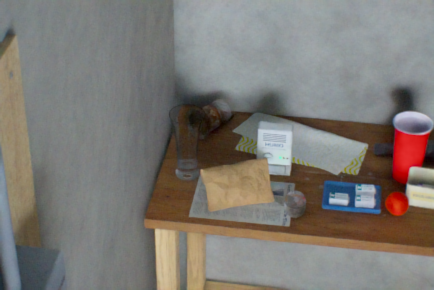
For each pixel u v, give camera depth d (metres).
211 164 2.522
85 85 1.768
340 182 2.447
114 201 2.093
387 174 2.496
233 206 2.374
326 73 2.631
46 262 1.336
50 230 1.626
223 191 2.355
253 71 2.661
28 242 1.457
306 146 2.587
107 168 2.000
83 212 1.836
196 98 2.734
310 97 2.679
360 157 2.553
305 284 3.050
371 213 2.365
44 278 1.309
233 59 2.649
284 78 2.659
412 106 2.648
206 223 2.327
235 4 2.559
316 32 2.569
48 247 1.623
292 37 2.587
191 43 2.641
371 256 2.952
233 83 2.690
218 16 2.585
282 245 2.977
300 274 3.030
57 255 1.348
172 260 2.423
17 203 1.389
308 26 2.563
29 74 1.442
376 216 2.356
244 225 2.323
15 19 1.357
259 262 3.027
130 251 2.312
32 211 1.464
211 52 2.647
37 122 1.503
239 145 2.591
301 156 2.550
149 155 2.442
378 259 2.954
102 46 1.865
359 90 2.645
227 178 2.364
